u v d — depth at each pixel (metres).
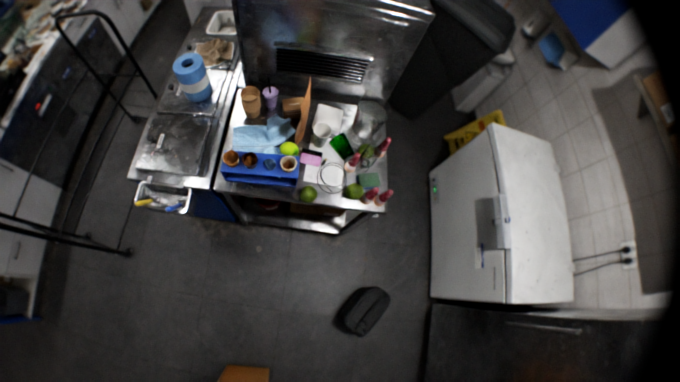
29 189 1.522
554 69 1.142
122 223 1.920
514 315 0.871
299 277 1.806
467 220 1.412
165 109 1.154
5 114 1.219
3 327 1.592
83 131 2.107
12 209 1.374
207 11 1.441
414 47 0.826
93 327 1.661
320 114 1.125
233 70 1.241
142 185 1.087
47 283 1.749
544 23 1.113
